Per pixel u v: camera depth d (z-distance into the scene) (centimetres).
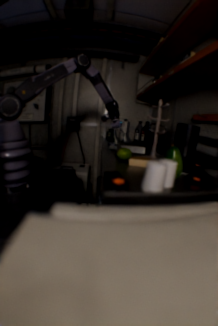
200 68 43.0
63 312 5.1
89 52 104.0
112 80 127.7
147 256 10.3
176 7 46.7
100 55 110.2
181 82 65.4
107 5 54.3
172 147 37.4
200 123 65.1
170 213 17.2
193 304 5.5
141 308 5.8
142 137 123.5
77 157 153.6
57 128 139.8
